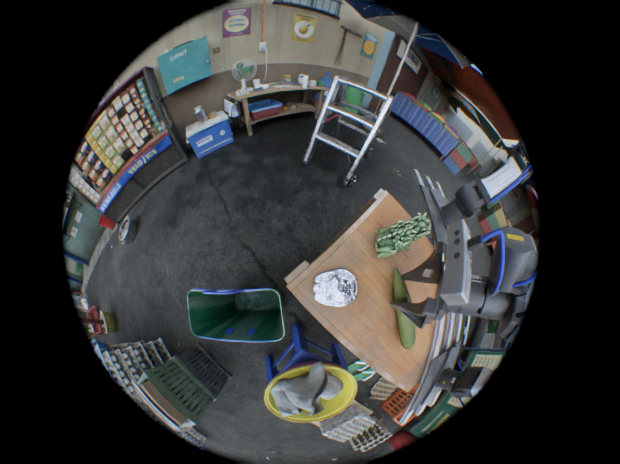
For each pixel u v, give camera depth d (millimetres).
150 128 501
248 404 397
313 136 917
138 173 679
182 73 329
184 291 671
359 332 188
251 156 1153
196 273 732
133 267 619
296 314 720
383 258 244
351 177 1013
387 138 1665
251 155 1158
